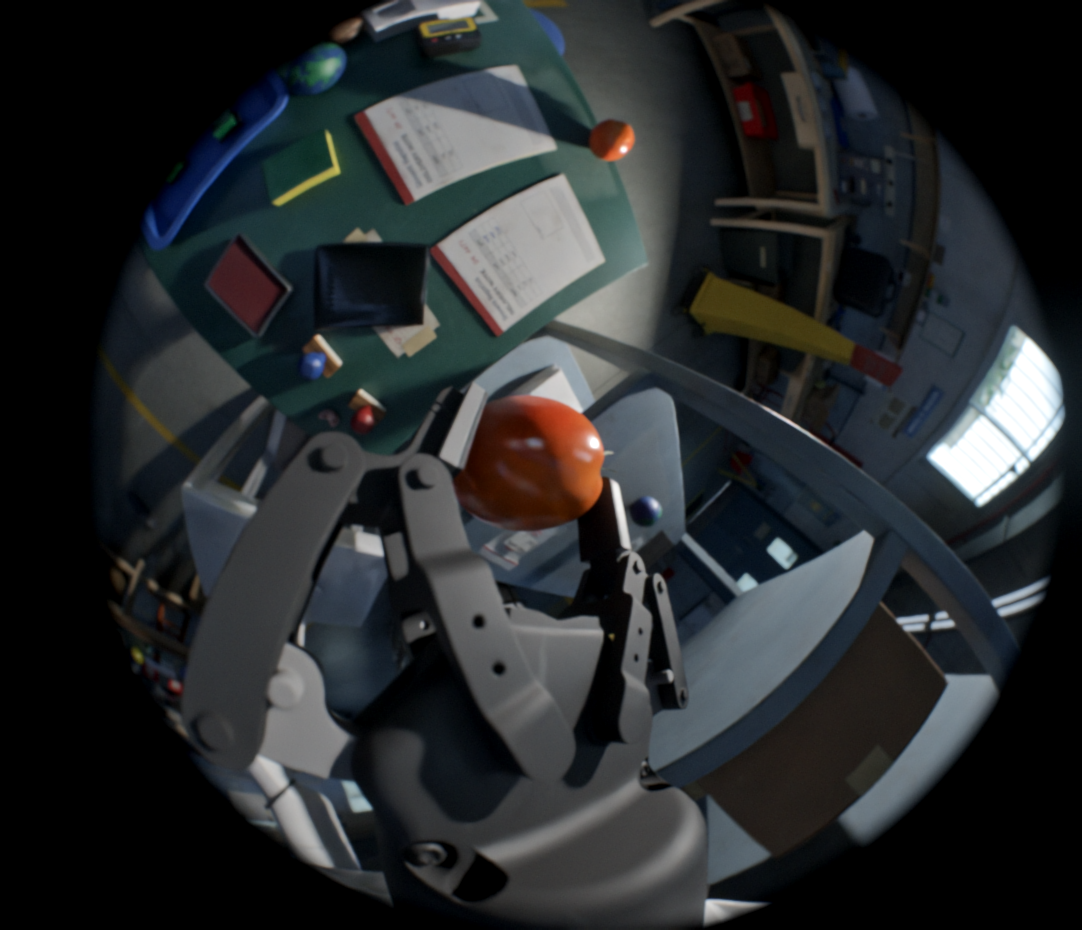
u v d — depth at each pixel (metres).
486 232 0.238
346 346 0.228
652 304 1.314
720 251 1.295
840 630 0.110
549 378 0.644
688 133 0.678
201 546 0.158
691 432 2.406
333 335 0.212
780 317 0.972
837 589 0.154
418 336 0.274
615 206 0.284
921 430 0.962
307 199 0.103
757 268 1.167
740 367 2.262
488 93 0.110
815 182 0.667
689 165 0.824
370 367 0.260
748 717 0.107
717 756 0.096
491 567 0.428
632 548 0.732
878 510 0.136
